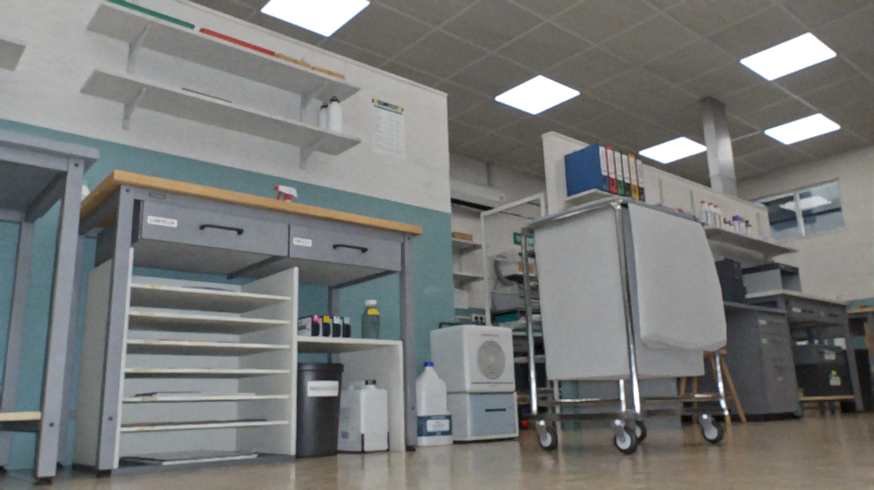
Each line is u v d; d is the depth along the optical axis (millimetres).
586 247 2340
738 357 4548
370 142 3534
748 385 4474
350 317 3239
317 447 2410
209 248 2262
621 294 2222
